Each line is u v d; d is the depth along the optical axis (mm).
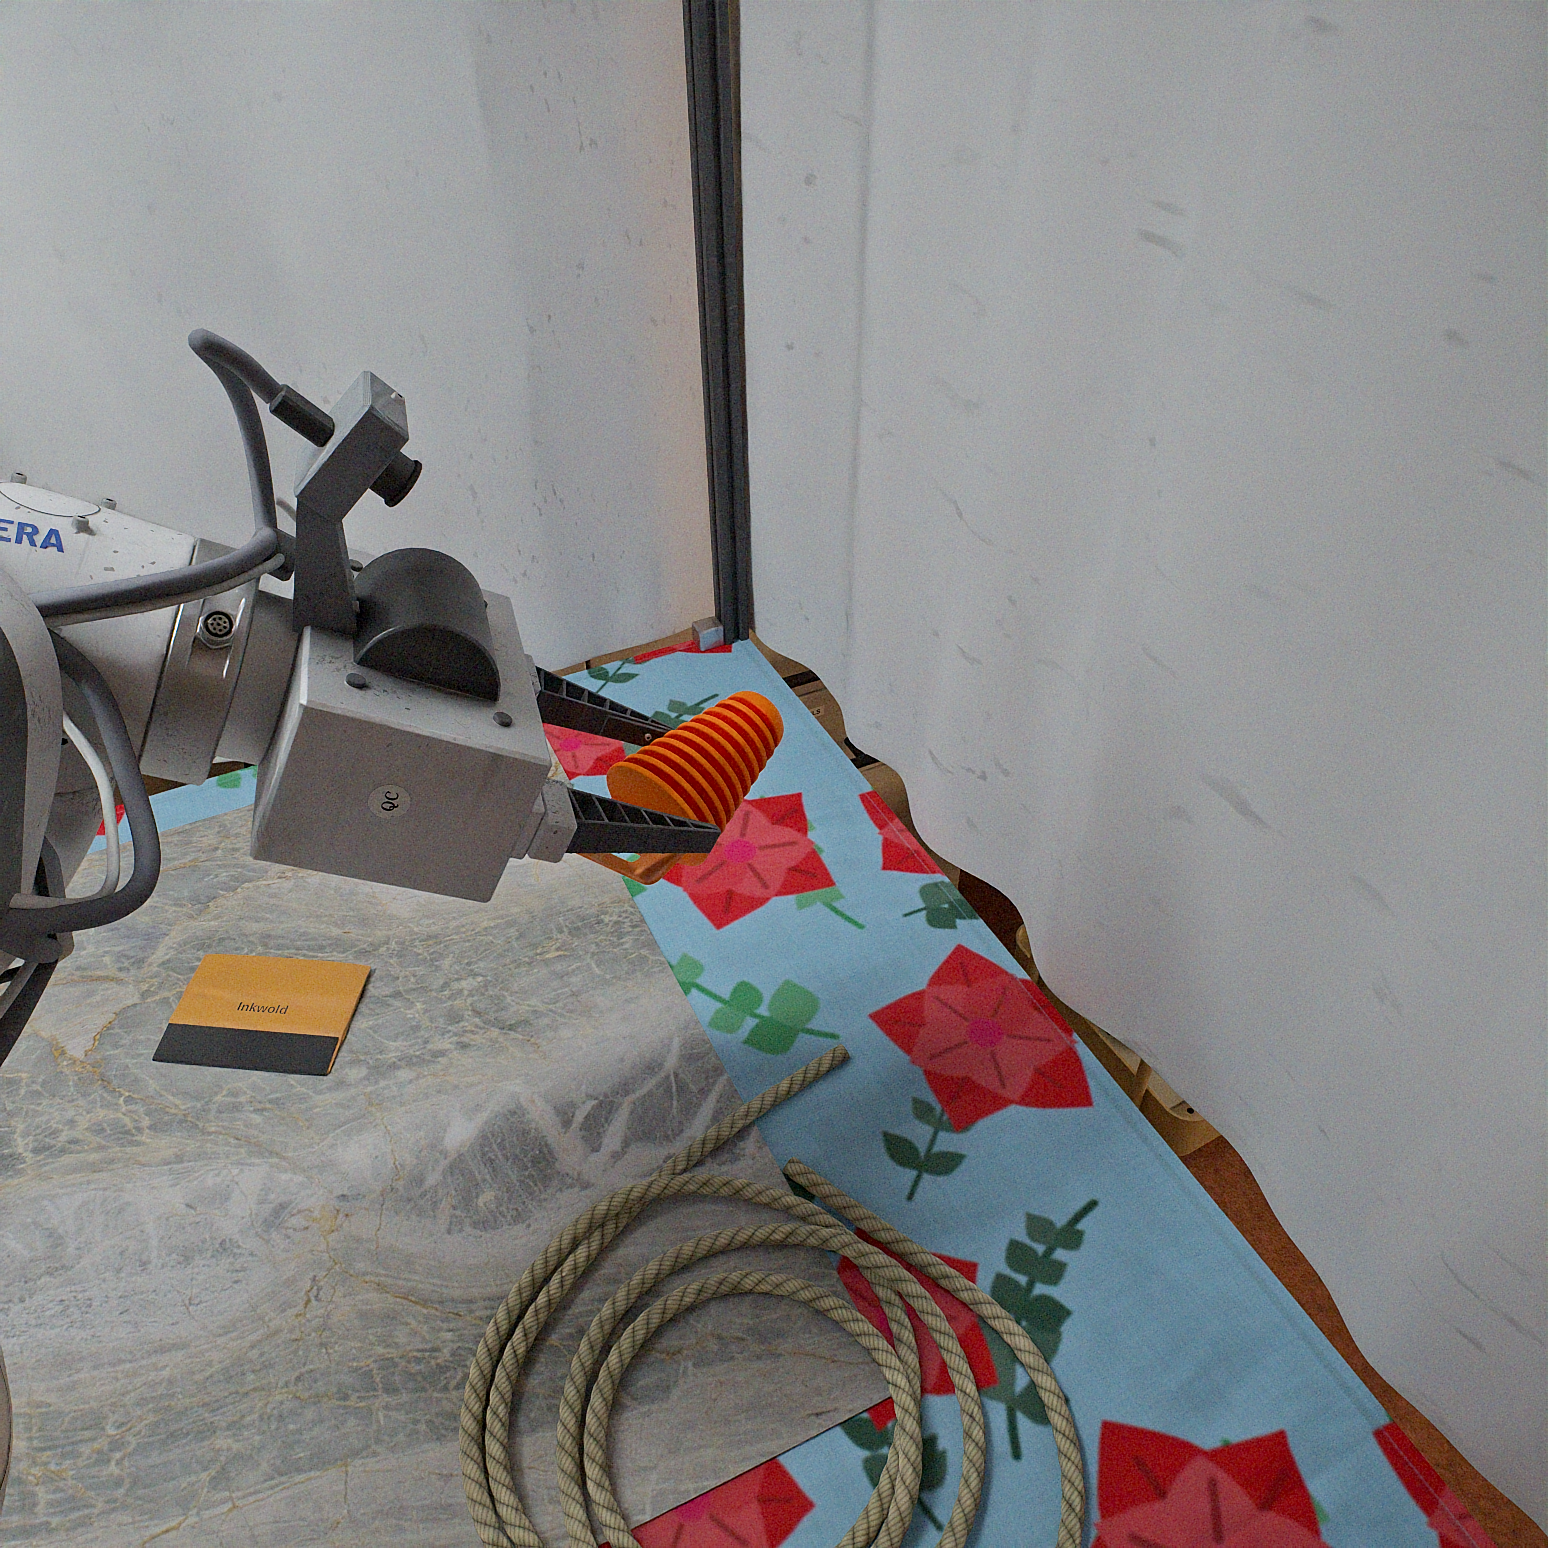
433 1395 487
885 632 724
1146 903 558
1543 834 361
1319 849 458
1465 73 302
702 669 879
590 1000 646
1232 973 528
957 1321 511
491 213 667
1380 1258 474
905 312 587
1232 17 374
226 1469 464
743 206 705
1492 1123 398
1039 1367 486
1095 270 466
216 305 640
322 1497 456
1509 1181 391
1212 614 457
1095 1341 503
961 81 500
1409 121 321
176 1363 496
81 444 644
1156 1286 521
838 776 786
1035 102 457
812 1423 478
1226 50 381
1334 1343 1288
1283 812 465
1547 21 280
